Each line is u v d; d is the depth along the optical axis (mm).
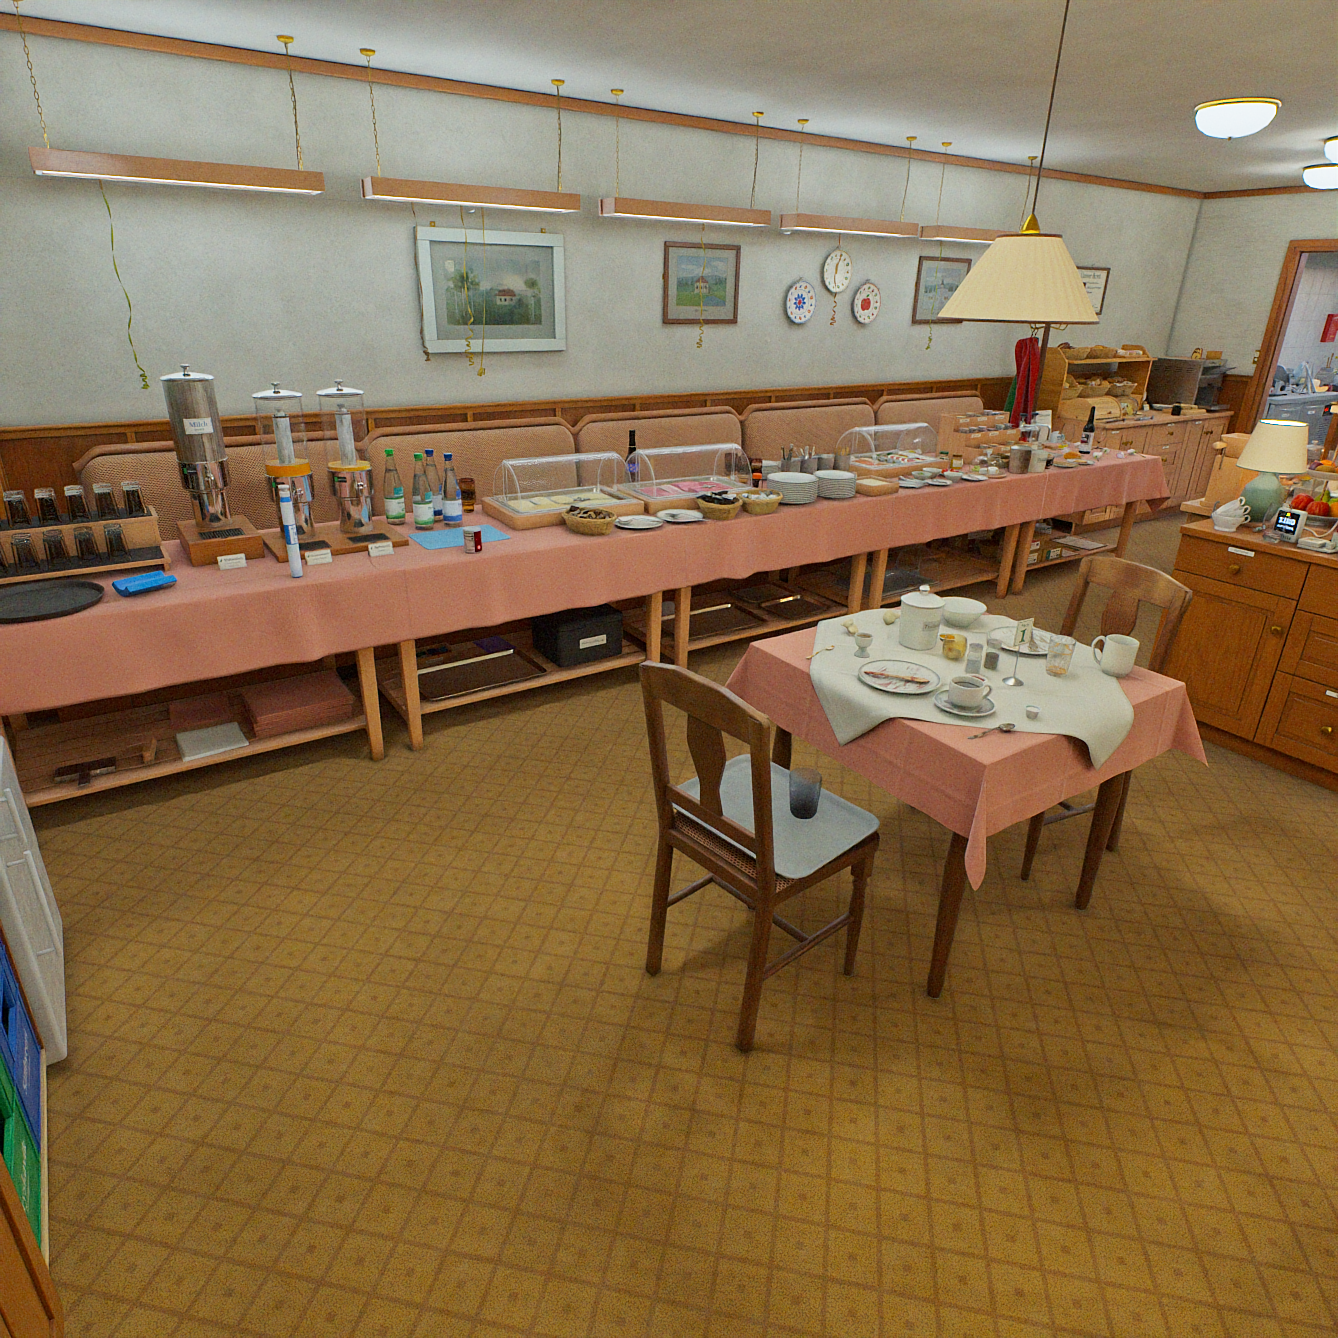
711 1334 1515
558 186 3948
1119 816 2805
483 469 4332
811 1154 1836
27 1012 1857
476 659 3842
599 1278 1597
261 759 3300
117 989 2219
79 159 2949
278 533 3353
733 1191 1757
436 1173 1779
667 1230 1681
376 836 2857
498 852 2790
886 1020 2179
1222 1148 1869
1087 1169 1818
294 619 2893
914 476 4666
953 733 1992
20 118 3118
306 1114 1898
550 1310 1545
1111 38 2992
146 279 3477
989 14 2768
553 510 3652
